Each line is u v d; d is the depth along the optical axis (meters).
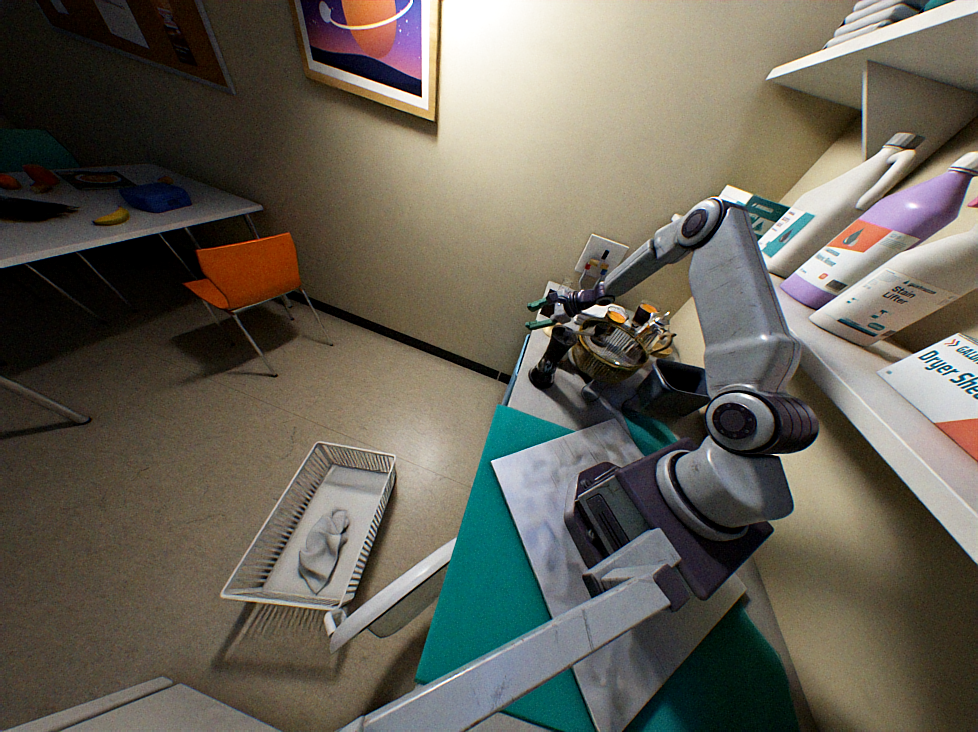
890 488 0.426
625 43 0.752
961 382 0.282
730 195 0.788
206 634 0.872
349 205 1.360
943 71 0.444
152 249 1.929
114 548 0.954
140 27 1.080
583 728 0.351
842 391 0.308
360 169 1.218
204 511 1.081
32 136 1.343
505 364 1.836
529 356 0.861
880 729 0.357
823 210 0.545
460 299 1.563
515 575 0.447
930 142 0.522
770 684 0.427
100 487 1.057
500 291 1.442
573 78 0.827
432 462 1.437
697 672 0.416
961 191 0.369
